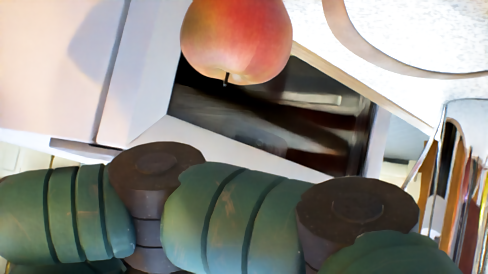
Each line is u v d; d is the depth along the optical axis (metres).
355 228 0.144
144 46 0.598
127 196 0.167
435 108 0.655
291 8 0.459
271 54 0.392
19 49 0.722
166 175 0.170
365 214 0.148
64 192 0.169
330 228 0.145
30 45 0.710
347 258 0.137
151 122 0.605
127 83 0.600
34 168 6.272
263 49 0.388
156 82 0.605
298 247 0.150
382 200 0.153
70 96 0.646
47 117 0.661
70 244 0.169
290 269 0.150
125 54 0.611
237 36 0.382
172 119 0.625
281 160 0.766
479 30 0.417
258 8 0.386
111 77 0.629
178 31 0.622
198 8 0.394
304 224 0.147
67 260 0.174
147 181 0.168
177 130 0.632
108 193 0.169
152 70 0.600
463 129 0.581
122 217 0.169
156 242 0.172
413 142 5.243
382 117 0.951
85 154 0.641
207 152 0.667
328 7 0.328
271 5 0.392
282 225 0.152
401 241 0.139
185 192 0.164
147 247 0.173
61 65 0.667
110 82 0.615
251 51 0.386
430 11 0.406
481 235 0.553
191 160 0.176
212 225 0.159
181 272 0.193
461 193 0.567
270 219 0.154
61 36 0.679
